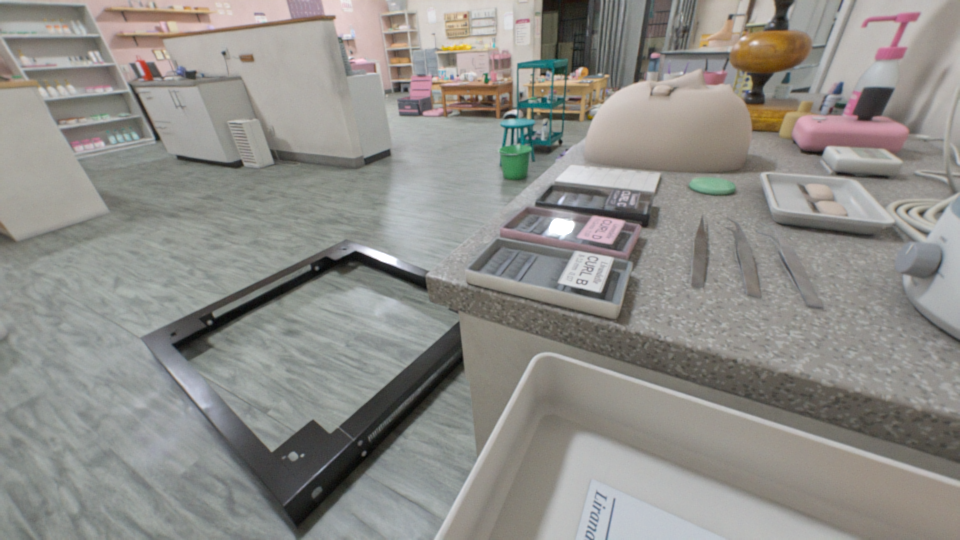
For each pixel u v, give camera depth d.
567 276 0.265
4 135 2.256
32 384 1.289
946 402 0.181
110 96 4.800
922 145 0.541
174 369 1.175
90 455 1.040
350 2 7.671
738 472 0.198
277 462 0.887
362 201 2.681
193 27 5.430
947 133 0.358
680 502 0.190
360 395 1.170
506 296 0.277
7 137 2.267
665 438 0.211
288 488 0.832
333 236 2.196
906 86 0.650
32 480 0.986
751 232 0.341
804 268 0.286
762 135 0.641
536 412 0.239
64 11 4.314
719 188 0.420
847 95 0.893
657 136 0.490
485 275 0.279
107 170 3.904
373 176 3.199
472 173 3.119
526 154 2.813
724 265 0.296
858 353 0.210
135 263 2.035
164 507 0.907
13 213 2.350
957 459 0.183
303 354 1.345
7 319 1.638
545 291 0.260
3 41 3.826
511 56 7.832
